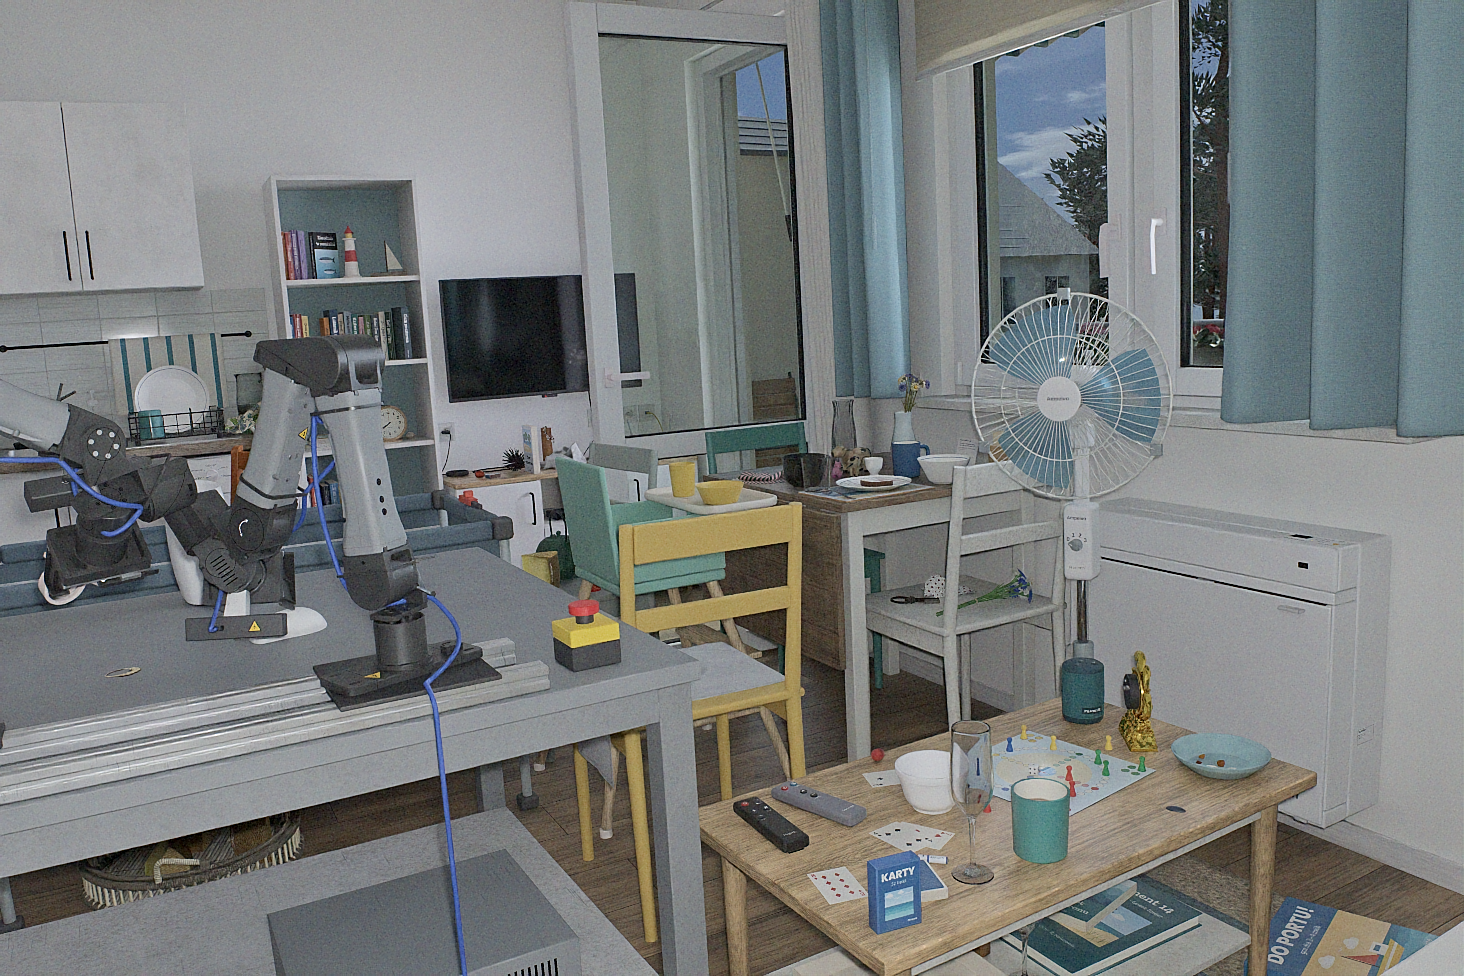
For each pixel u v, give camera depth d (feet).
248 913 6.257
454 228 15.460
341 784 4.047
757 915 7.434
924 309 11.353
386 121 14.857
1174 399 8.935
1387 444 7.240
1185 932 6.053
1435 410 6.152
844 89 10.671
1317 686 7.153
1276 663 7.410
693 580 9.187
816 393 12.431
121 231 12.557
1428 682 7.171
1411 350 6.138
